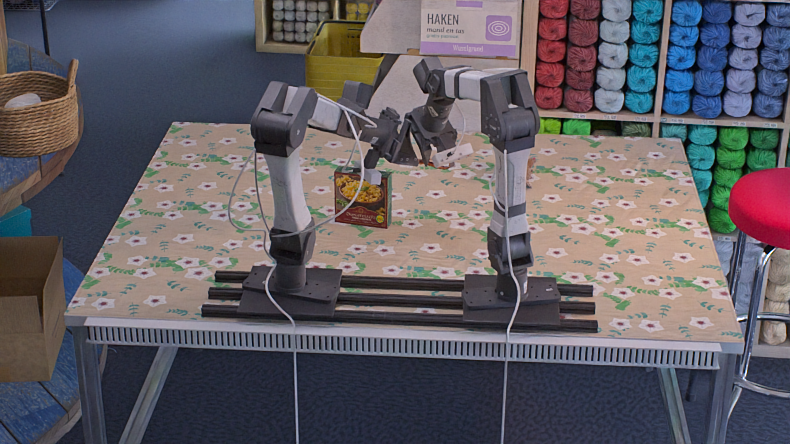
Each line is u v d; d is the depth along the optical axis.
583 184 3.326
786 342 3.948
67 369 3.749
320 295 2.742
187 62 6.177
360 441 3.552
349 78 4.965
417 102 3.711
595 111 3.686
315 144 3.535
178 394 3.742
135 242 3.024
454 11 3.534
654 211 3.192
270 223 3.116
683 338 2.675
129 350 3.945
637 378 3.837
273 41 6.338
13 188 3.163
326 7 6.223
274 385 3.787
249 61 6.197
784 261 3.805
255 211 3.172
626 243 3.042
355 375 3.837
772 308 3.876
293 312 2.700
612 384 3.808
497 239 2.694
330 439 3.558
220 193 3.259
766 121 3.633
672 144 3.558
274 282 2.772
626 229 3.106
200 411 3.669
